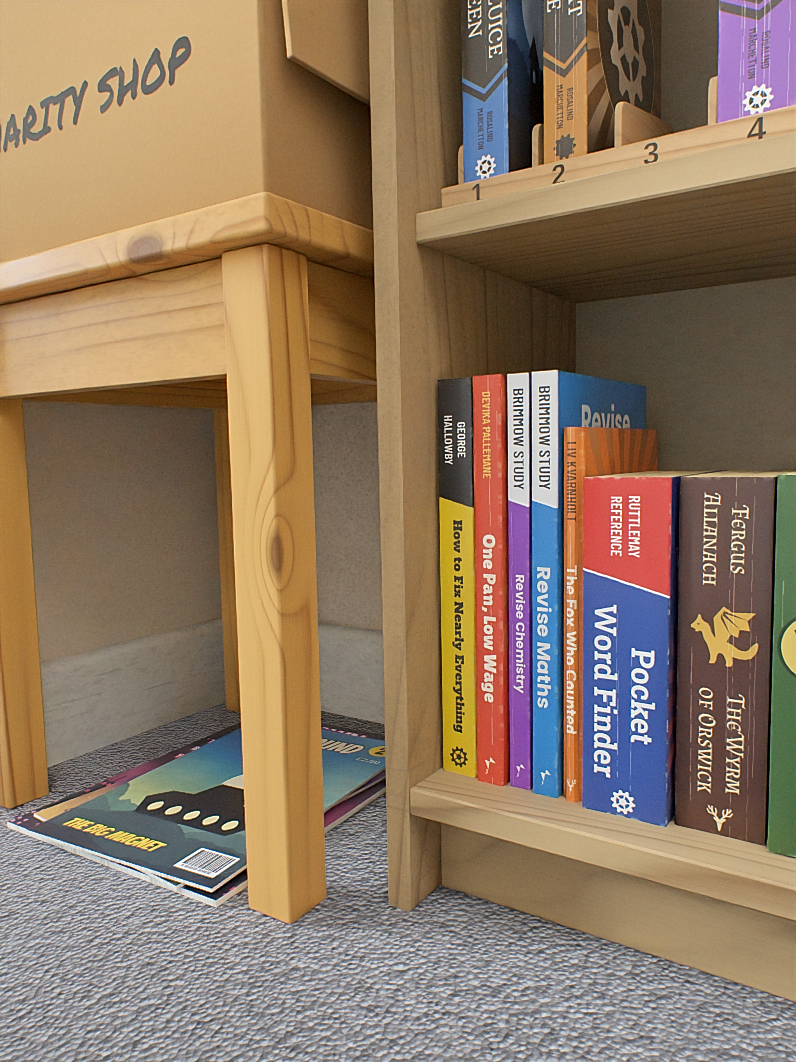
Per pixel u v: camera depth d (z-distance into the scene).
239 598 0.456
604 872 0.436
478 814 0.437
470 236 0.433
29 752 0.630
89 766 0.703
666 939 0.420
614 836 0.400
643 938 0.427
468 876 0.486
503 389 0.442
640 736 0.411
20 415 0.612
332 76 0.430
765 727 0.382
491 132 0.434
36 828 0.564
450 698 0.479
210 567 0.872
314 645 0.467
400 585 0.451
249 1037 0.372
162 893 0.496
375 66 0.427
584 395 0.454
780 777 0.374
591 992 0.398
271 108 0.416
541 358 0.592
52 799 0.637
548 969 0.416
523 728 0.454
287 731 0.450
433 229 0.437
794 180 0.352
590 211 0.392
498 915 0.466
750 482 0.375
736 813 0.393
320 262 0.468
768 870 0.365
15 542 0.613
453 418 0.460
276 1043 0.368
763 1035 0.367
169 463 0.820
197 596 0.859
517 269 0.515
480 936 0.446
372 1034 0.372
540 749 0.447
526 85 0.446
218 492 0.826
